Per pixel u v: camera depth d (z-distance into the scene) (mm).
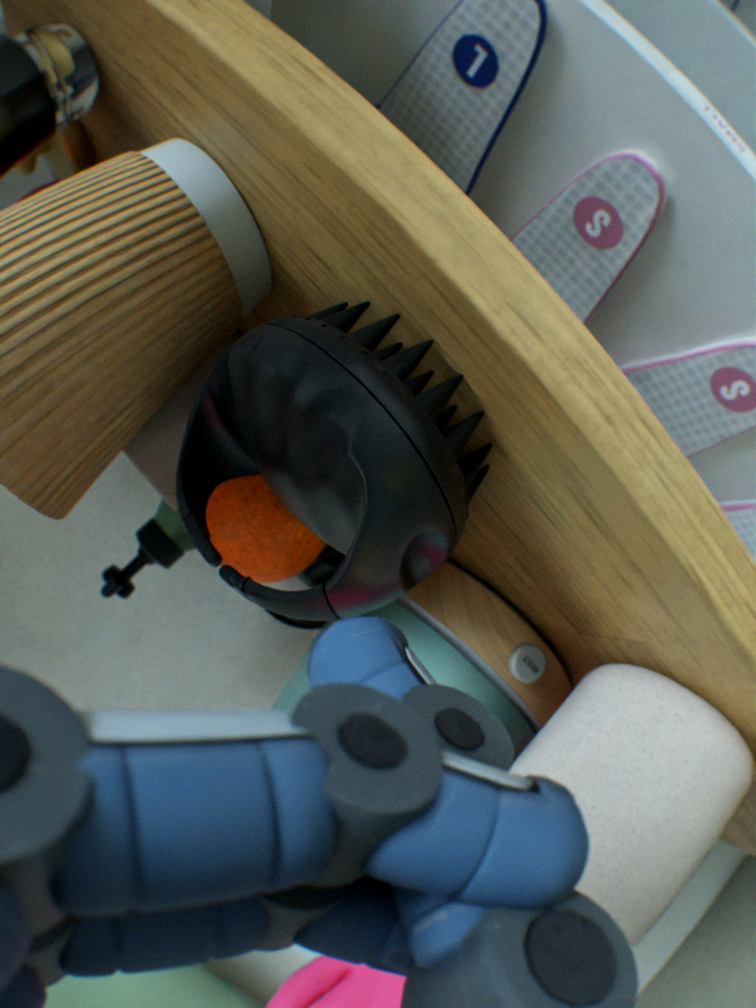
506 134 273
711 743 147
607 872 132
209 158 147
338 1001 227
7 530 363
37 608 362
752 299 238
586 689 184
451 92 264
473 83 250
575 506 145
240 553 224
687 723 152
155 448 226
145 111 154
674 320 286
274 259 170
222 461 176
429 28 245
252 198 151
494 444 154
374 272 135
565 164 262
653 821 138
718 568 126
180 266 145
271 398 130
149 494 401
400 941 53
